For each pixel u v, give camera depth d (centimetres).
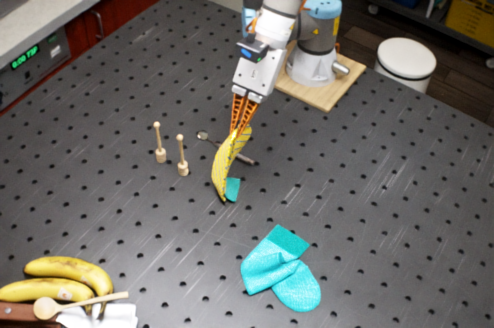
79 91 125.0
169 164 113.7
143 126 118.5
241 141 103.3
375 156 115.8
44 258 93.6
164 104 122.9
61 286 89.6
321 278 98.2
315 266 98.8
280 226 103.4
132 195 106.9
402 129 121.2
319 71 125.1
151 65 131.4
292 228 103.7
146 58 133.0
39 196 105.8
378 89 129.2
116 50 134.8
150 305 92.7
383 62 215.3
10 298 87.3
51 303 87.4
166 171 110.9
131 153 113.6
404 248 101.8
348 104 125.4
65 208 104.3
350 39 288.4
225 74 130.0
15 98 148.9
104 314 89.5
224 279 97.8
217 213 105.1
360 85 129.8
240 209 105.9
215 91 126.2
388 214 106.5
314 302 93.8
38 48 147.0
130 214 104.1
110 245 99.7
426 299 95.2
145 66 131.6
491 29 265.5
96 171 110.3
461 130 122.2
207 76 129.4
